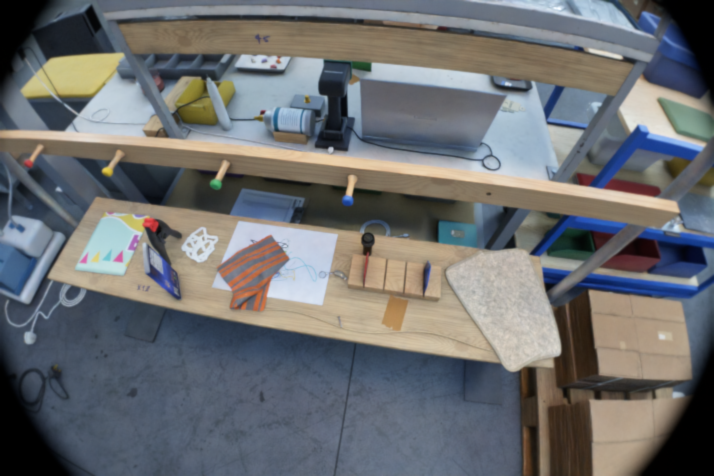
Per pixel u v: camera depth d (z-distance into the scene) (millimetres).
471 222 1380
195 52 643
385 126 829
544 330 773
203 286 849
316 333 782
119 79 1096
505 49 545
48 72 1218
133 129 940
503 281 846
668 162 1114
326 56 615
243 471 1077
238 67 1068
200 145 499
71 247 912
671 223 461
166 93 1033
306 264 881
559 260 1300
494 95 662
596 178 833
